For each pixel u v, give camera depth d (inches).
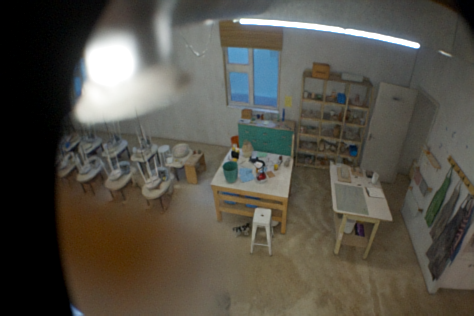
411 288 136.59
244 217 174.77
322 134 214.35
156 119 249.47
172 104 236.82
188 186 198.30
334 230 170.56
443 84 135.42
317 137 212.59
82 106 18.55
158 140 257.70
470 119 107.00
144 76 19.47
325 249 156.92
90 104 18.28
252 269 141.89
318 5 69.87
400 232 172.56
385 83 174.46
